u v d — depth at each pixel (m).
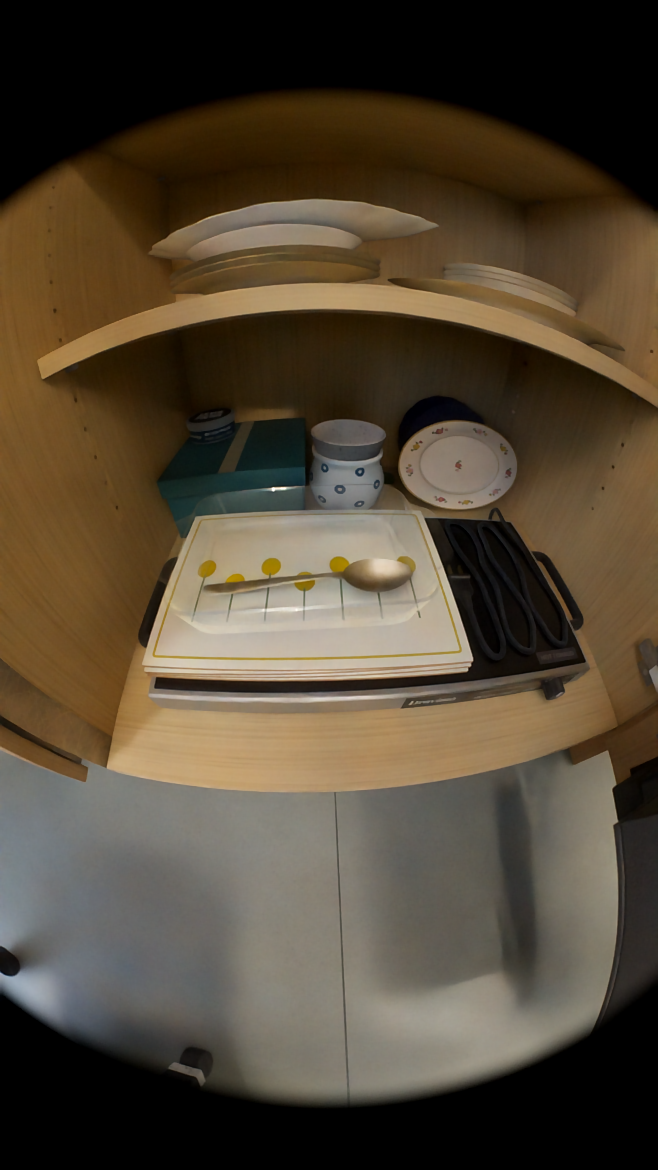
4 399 0.108
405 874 0.268
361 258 0.142
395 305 0.137
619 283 0.106
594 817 0.269
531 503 0.434
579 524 0.328
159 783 0.335
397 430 0.524
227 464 0.381
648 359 0.135
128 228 0.126
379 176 0.146
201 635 0.269
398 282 0.205
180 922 0.212
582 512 0.319
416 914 0.231
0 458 0.122
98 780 0.323
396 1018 0.115
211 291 0.157
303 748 0.261
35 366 0.125
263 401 0.474
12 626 0.148
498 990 0.118
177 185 0.123
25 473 0.150
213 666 0.249
